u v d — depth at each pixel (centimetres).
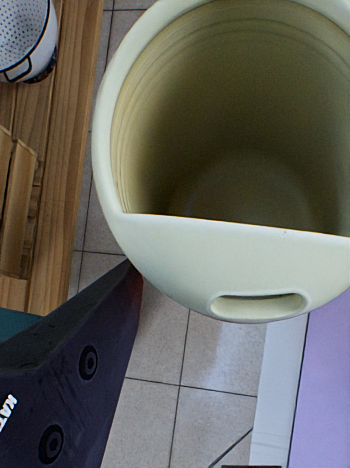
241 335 108.5
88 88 94.0
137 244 8.8
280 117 14.5
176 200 19.0
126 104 9.5
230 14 9.2
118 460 114.7
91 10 93.7
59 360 8.2
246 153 18.6
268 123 15.3
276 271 8.8
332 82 10.8
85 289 10.2
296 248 8.6
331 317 29.1
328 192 16.7
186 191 19.1
